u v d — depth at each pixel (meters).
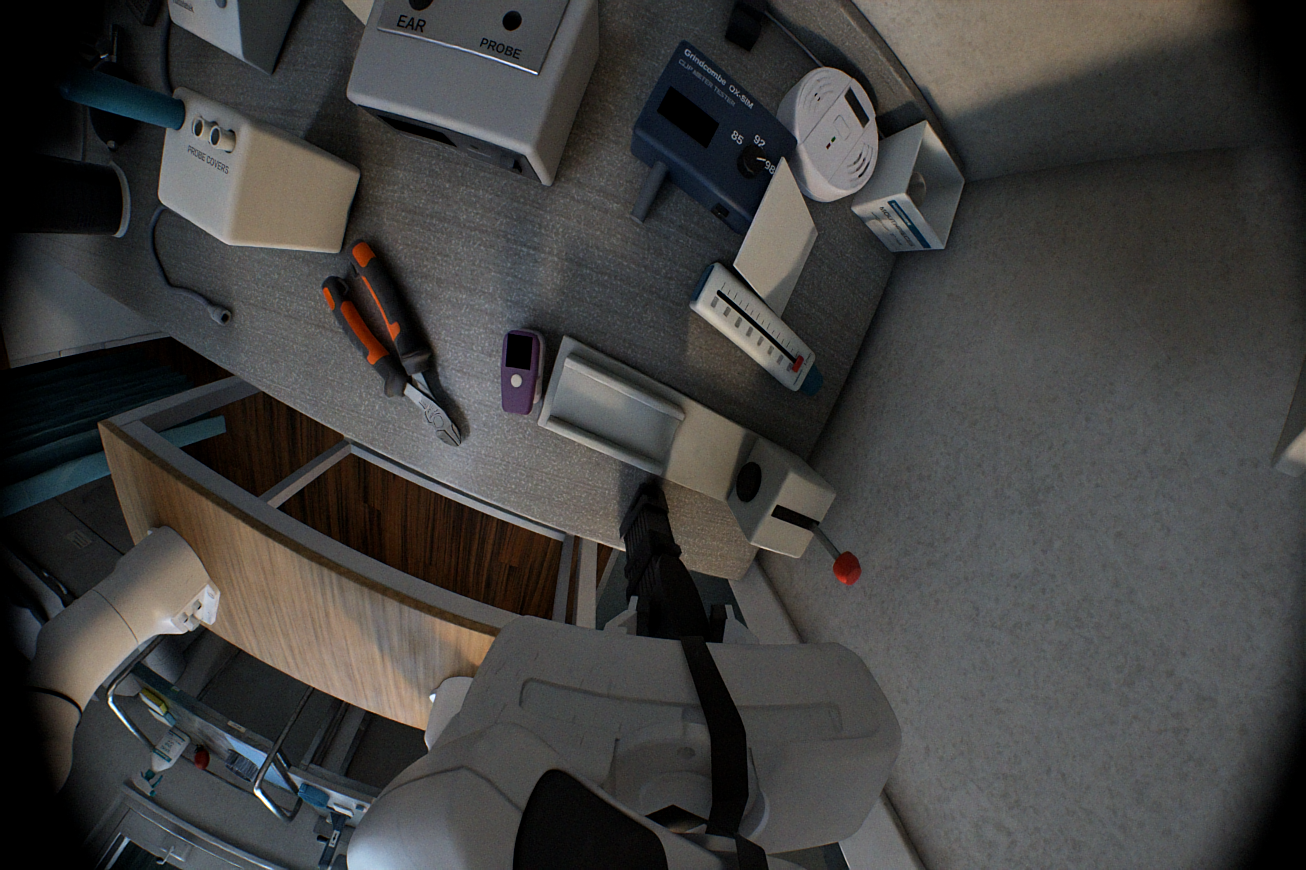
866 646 0.238
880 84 0.202
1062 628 0.110
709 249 0.267
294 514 1.002
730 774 0.079
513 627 0.137
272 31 0.091
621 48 0.192
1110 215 0.109
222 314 0.153
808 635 0.303
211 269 0.142
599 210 0.237
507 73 0.134
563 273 0.248
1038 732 0.100
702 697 0.102
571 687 0.112
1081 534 0.114
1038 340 0.163
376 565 0.367
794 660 0.134
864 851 0.149
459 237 0.217
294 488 0.620
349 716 0.921
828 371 0.336
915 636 0.201
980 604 0.164
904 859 0.124
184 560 0.211
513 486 0.301
